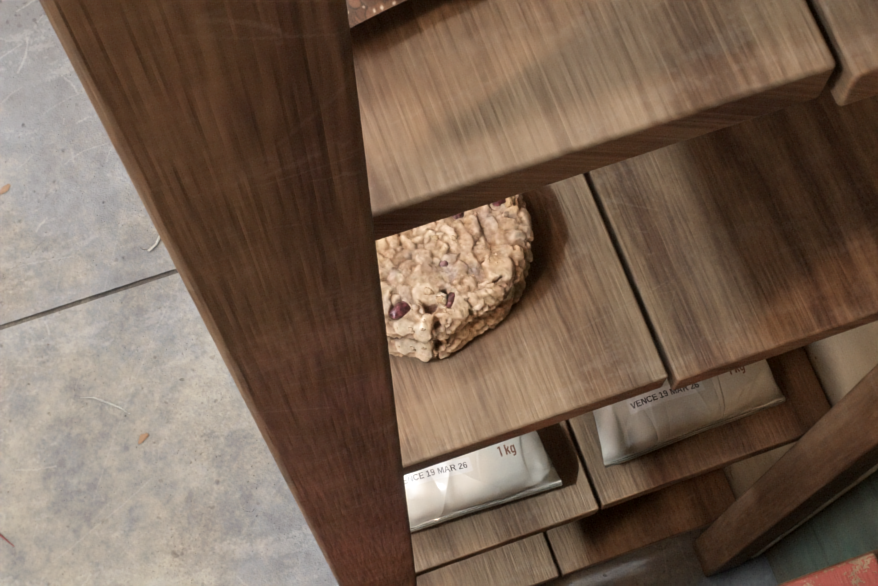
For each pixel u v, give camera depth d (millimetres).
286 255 290
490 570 1452
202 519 1569
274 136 239
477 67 428
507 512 1089
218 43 206
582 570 1551
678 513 1470
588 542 1461
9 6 1769
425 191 415
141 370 1622
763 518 1255
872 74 430
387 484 530
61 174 1698
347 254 301
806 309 761
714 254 771
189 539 1562
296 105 232
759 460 1358
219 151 237
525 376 750
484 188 423
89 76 203
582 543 1461
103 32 194
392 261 733
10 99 1729
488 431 741
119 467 1587
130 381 1618
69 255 1666
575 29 432
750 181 785
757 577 1549
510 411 744
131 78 207
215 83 216
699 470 1099
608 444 1076
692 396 1064
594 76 427
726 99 425
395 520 603
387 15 433
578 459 1102
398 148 420
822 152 790
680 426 1067
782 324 759
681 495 1476
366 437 453
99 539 1562
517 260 736
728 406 1065
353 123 245
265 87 223
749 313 761
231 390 1615
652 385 756
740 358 753
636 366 752
